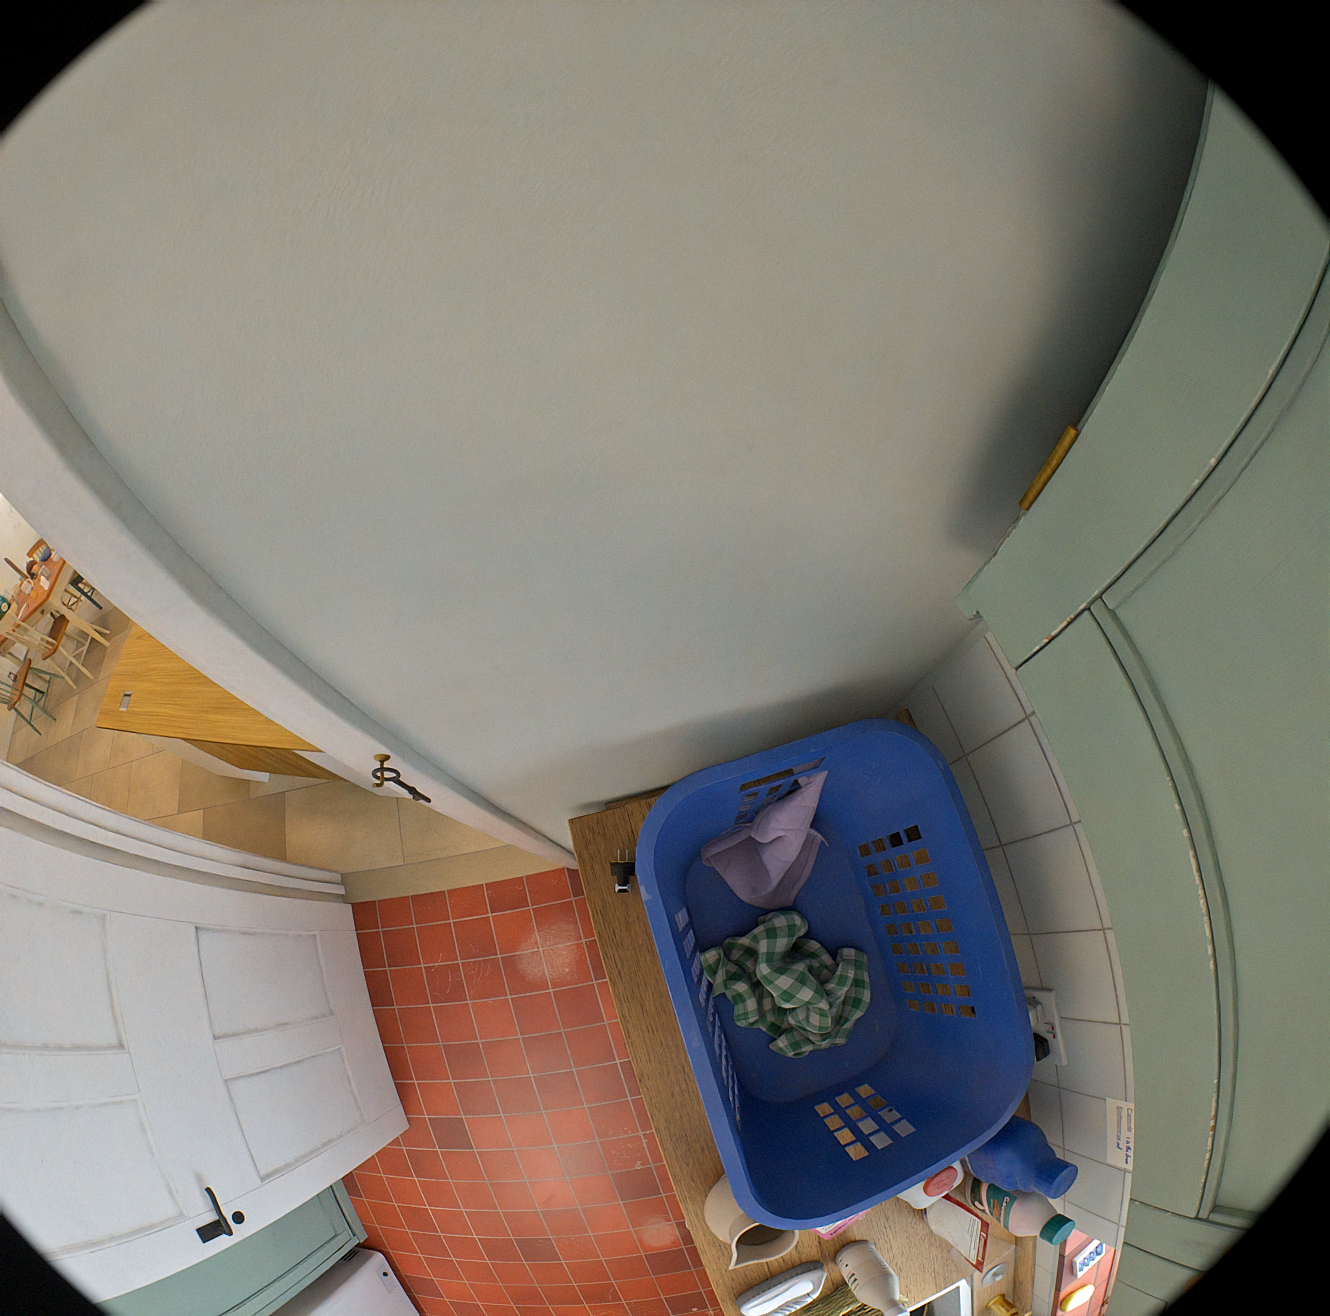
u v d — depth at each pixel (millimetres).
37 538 2245
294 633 231
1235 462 53
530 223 100
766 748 748
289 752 1204
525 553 237
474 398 154
